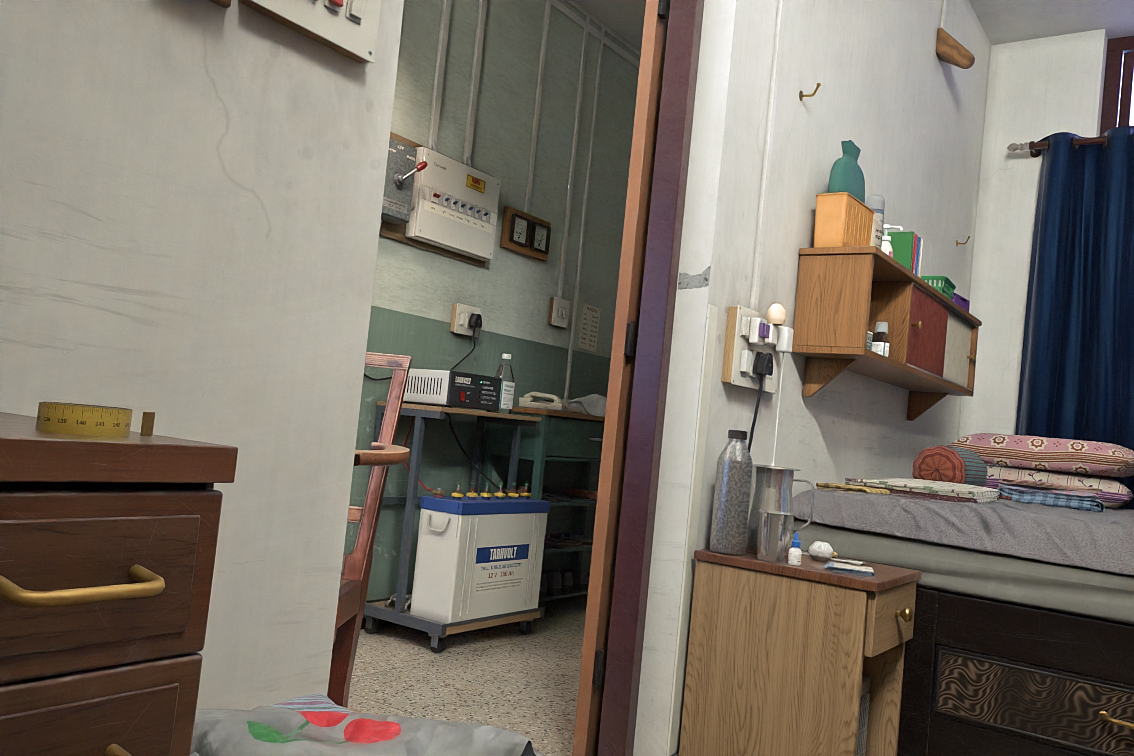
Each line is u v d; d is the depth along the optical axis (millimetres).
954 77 3799
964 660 2087
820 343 2488
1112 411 3772
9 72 901
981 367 4184
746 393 2322
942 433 3963
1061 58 4131
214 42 1075
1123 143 3833
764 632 1985
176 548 546
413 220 3427
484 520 3259
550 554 4342
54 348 947
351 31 1205
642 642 2123
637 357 2165
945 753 2095
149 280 1025
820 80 2613
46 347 941
